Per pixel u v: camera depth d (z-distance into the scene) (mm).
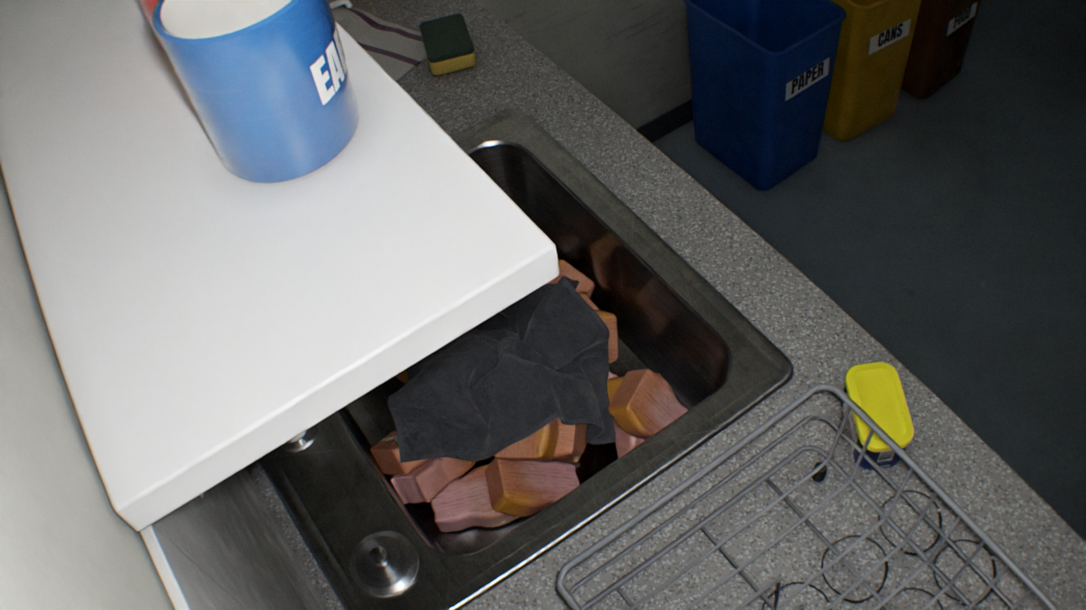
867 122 2383
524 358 1087
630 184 1139
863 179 2313
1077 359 1917
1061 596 763
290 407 375
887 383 876
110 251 441
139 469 362
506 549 869
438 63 1289
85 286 428
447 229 422
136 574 339
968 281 2085
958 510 710
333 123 443
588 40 2094
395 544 876
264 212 443
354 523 902
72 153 494
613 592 834
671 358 1118
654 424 1026
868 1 2321
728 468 897
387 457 1047
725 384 953
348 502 916
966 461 865
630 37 2166
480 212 427
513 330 1167
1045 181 2246
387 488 925
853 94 2254
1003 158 2309
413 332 392
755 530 854
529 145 1196
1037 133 2354
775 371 954
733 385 950
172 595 358
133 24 569
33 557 240
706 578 831
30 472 283
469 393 1052
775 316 999
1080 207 2180
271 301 409
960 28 2329
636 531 869
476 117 1244
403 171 449
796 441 905
